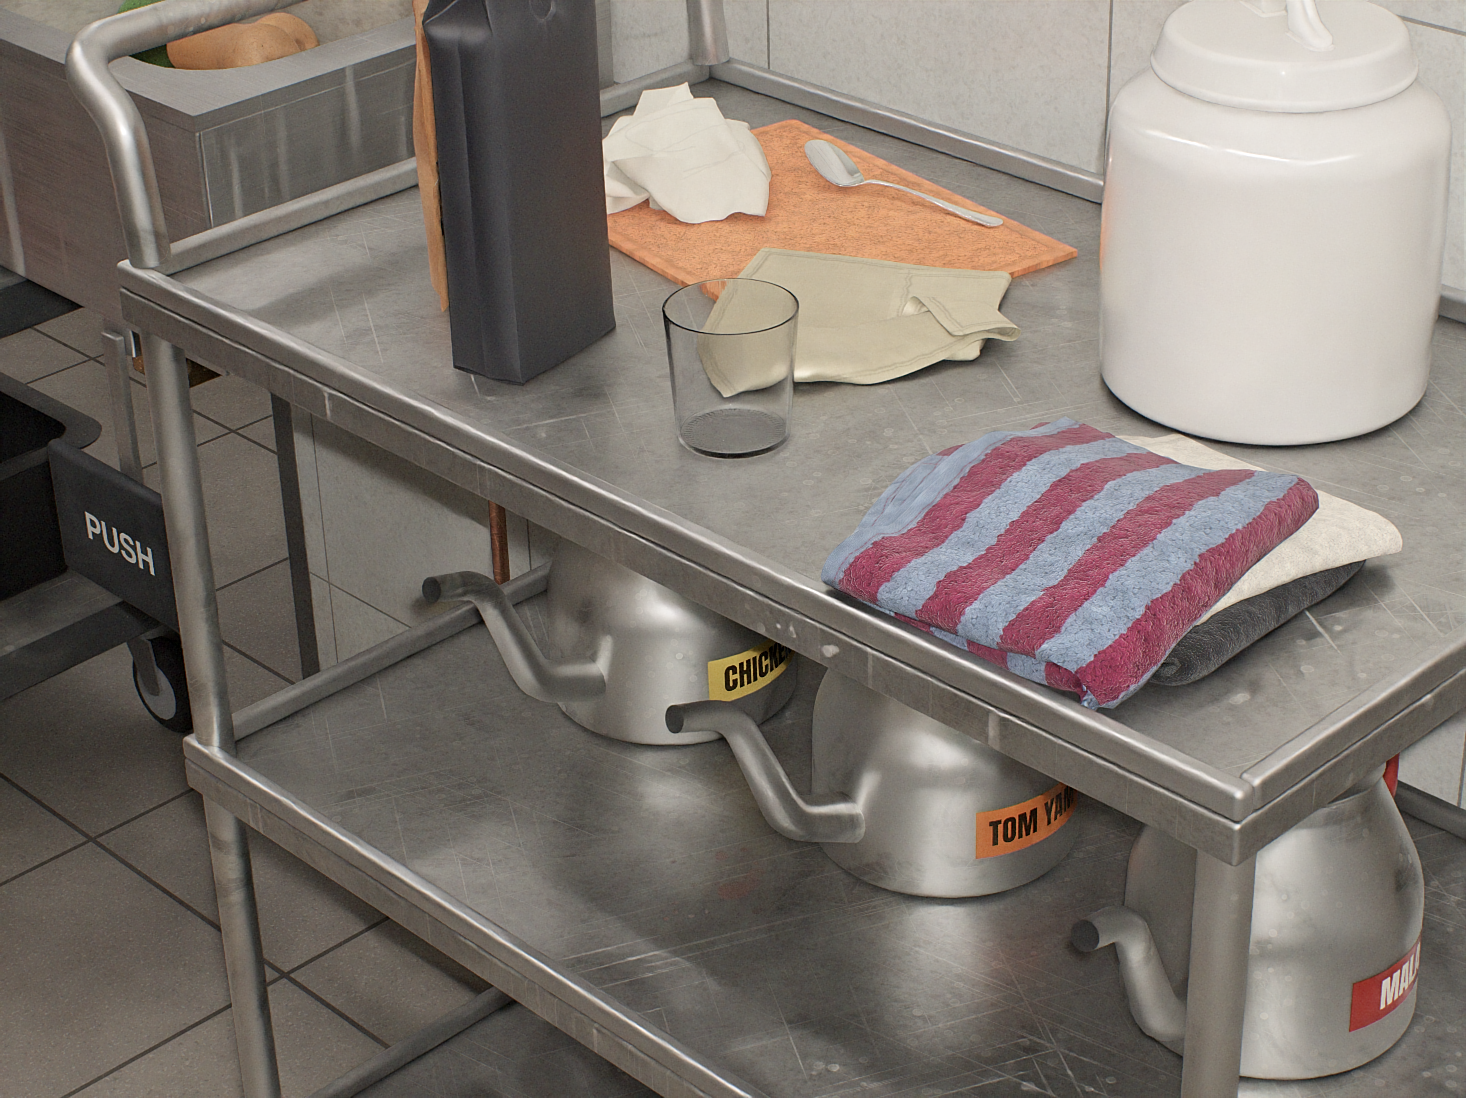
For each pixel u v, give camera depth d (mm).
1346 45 1421
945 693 1284
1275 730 1244
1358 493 1430
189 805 2752
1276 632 1315
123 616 2720
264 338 1594
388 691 1917
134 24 1684
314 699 1903
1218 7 1476
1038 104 1850
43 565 2767
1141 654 1246
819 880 1718
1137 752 1209
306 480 2678
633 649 1816
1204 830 1196
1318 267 1420
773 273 1670
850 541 1310
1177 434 1459
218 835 1868
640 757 1840
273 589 3112
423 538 2568
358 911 2596
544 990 1633
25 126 2051
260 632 3033
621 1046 1592
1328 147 1402
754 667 1841
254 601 3090
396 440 1534
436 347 1608
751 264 1682
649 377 1567
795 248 1704
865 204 1760
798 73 2001
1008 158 1801
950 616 1277
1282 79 1401
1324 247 1415
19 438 2814
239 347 1618
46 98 2014
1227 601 1285
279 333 1592
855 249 1700
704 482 1458
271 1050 1963
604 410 1533
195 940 2564
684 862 1738
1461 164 1634
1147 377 1488
